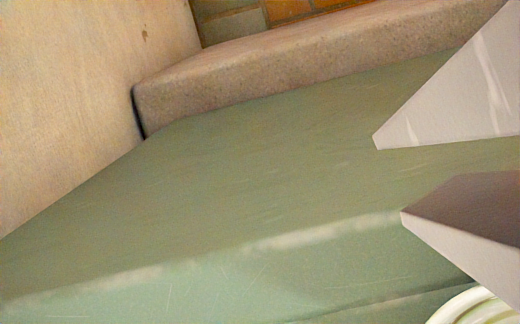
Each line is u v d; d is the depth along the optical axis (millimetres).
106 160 1043
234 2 1457
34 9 966
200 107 1133
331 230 514
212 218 598
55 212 762
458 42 1086
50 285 547
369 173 601
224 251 524
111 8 1161
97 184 836
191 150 877
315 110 908
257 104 1062
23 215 852
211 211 617
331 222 518
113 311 534
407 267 510
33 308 540
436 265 508
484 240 112
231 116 1025
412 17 1089
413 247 509
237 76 1122
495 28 97
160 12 1331
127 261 553
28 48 934
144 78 1210
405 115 115
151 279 529
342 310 519
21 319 541
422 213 122
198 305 527
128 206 706
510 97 99
